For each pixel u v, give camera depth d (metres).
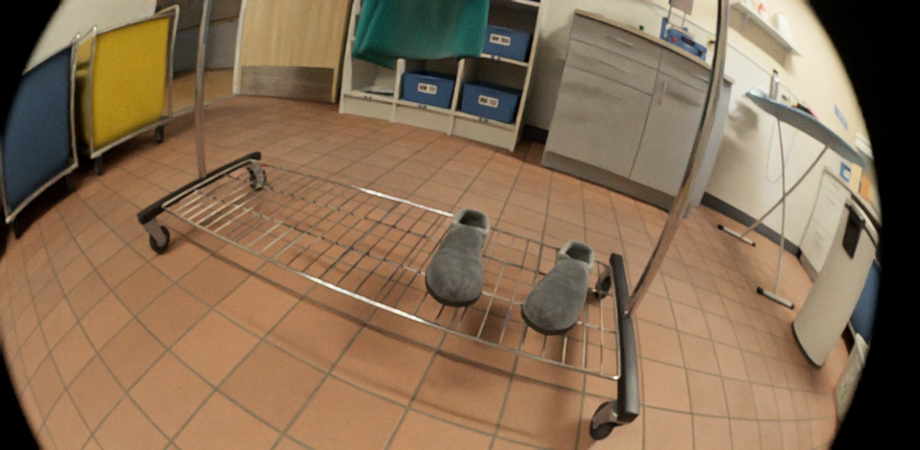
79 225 0.751
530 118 2.157
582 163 1.724
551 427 0.559
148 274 0.686
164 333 0.563
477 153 1.769
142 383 0.446
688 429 0.534
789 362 0.686
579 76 1.457
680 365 0.706
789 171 1.490
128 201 0.939
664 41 1.180
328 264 0.864
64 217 0.756
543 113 2.113
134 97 1.111
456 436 0.531
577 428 0.558
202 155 0.821
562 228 1.222
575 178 1.727
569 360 0.707
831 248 0.646
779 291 1.129
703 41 1.440
